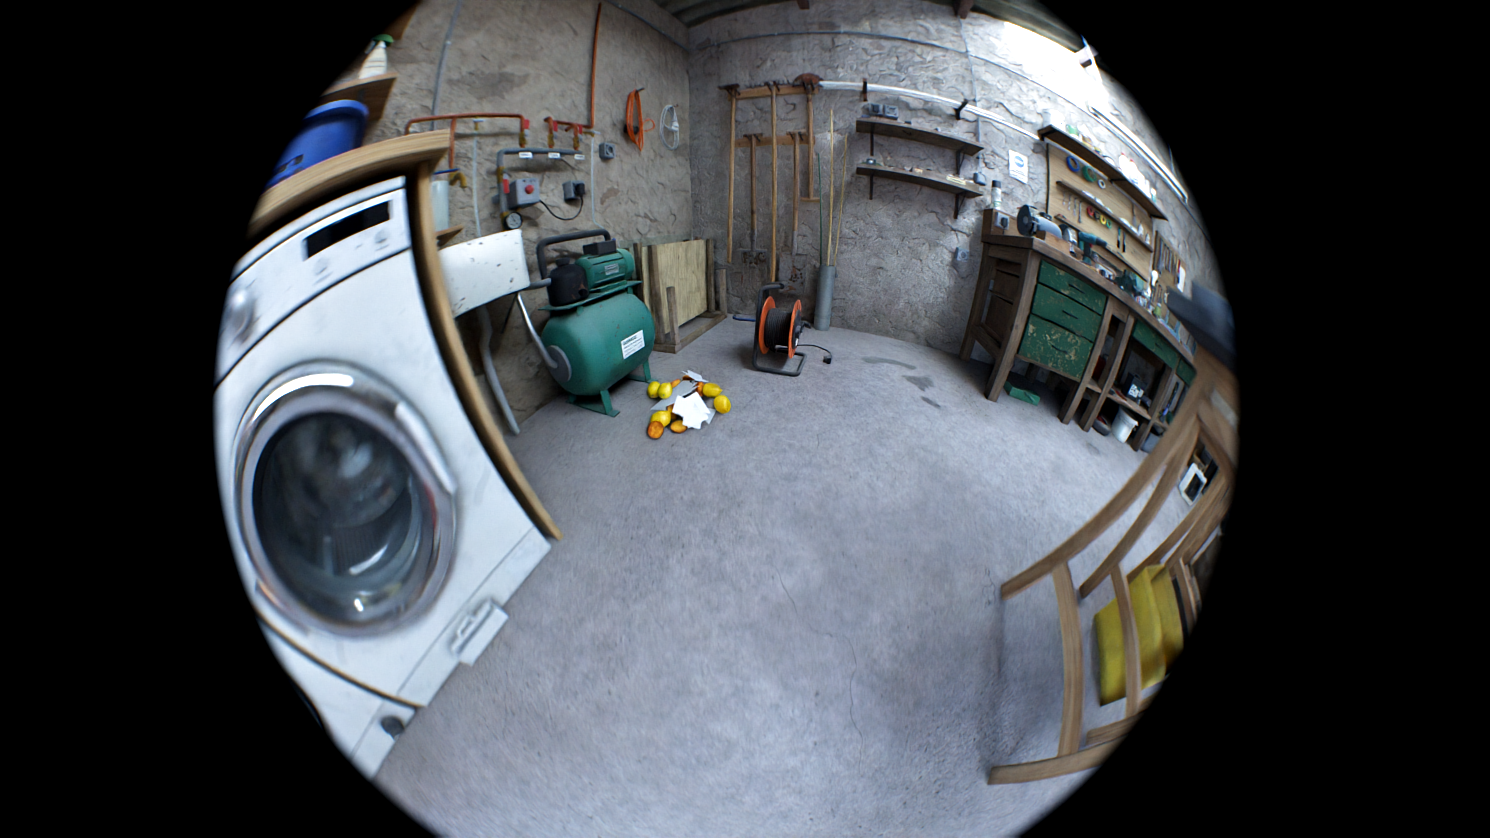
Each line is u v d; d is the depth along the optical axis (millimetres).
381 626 141
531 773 155
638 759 246
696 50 1028
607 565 603
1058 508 566
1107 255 583
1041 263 693
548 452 932
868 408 1125
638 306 1103
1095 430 865
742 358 1526
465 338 754
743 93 1203
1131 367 749
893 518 687
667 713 336
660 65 952
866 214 1460
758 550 646
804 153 1373
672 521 719
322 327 101
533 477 828
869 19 505
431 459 261
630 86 894
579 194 941
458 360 349
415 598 226
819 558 617
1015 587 390
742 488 810
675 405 1011
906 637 421
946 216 1230
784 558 624
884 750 228
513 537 493
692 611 522
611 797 162
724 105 1305
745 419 1081
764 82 1119
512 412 1028
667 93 1142
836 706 331
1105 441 767
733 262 2010
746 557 631
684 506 760
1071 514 523
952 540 596
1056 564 300
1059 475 682
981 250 1229
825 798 167
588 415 1121
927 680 327
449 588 325
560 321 891
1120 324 518
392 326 217
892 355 1588
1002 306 1121
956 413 1079
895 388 1260
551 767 185
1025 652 273
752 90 1172
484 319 691
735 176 1617
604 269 970
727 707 351
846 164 1321
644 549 647
